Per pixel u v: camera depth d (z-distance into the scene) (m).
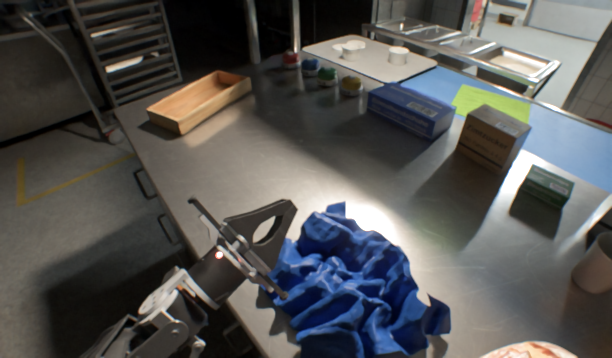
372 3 2.373
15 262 1.498
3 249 1.563
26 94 2.141
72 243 1.603
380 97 0.835
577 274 0.459
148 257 1.547
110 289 1.395
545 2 4.912
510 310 0.437
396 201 0.623
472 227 0.566
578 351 0.385
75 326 1.247
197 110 0.828
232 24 4.924
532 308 0.436
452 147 0.763
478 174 0.683
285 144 0.776
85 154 2.264
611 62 2.033
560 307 0.435
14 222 1.719
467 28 2.881
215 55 3.866
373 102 0.863
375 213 0.599
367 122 0.852
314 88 1.018
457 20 2.811
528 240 0.537
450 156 0.734
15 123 2.182
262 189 0.654
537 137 0.871
